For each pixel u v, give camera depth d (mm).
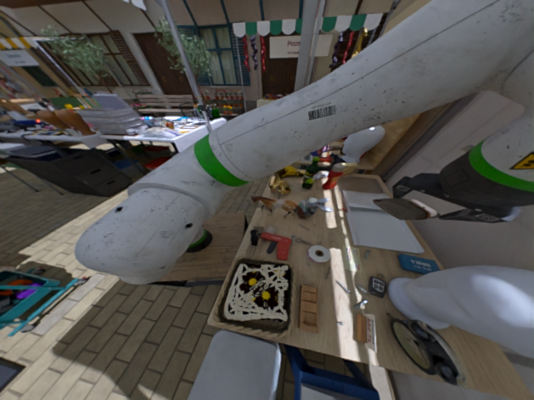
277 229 575
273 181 735
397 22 1176
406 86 124
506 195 146
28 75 5222
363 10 2937
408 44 111
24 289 839
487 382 281
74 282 965
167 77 4619
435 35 104
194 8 3283
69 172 1430
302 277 434
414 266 438
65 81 5098
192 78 1512
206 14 3328
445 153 584
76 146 3246
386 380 686
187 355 752
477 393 380
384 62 120
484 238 423
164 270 326
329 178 699
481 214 222
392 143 784
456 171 171
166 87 4860
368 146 841
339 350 316
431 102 137
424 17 106
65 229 1404
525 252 349
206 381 464
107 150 2796
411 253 492
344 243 523
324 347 319
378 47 122
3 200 1761
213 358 503
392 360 304
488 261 407
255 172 215
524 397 268
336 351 314
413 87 124
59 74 4933
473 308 221
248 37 3521
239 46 3658
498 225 401
